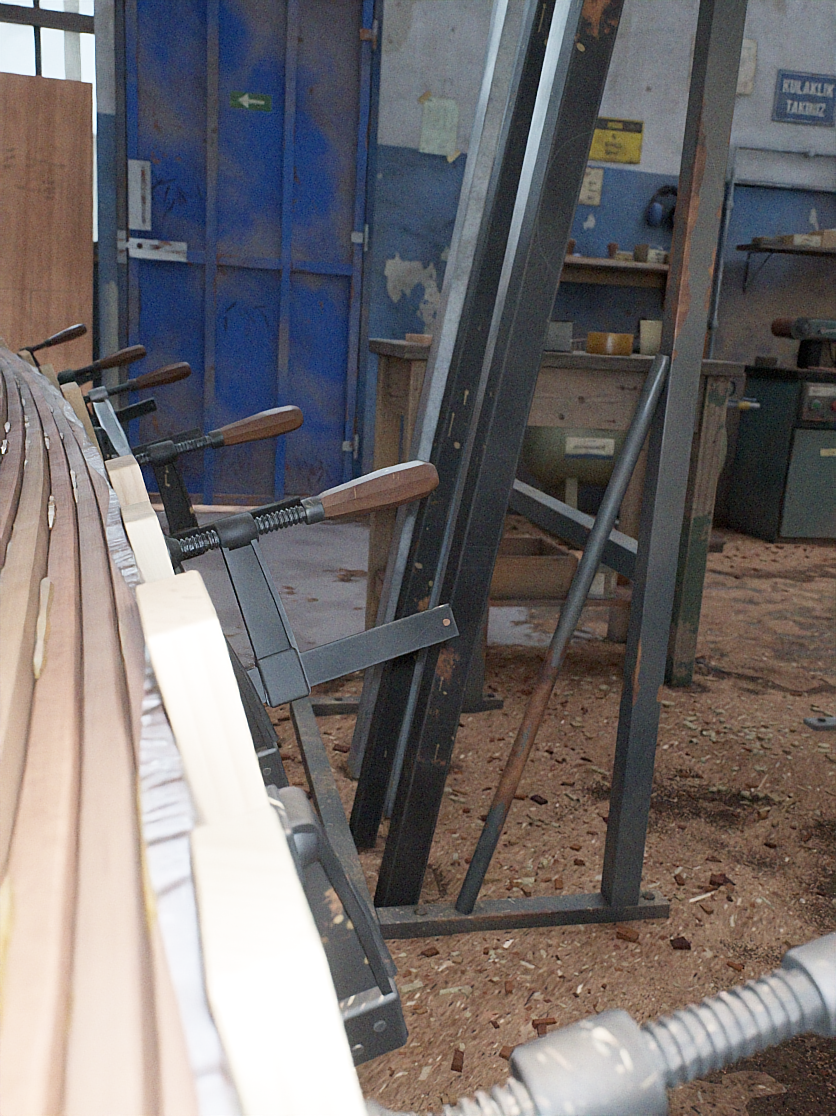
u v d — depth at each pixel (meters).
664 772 1.991
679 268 1.262
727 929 1.469
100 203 3.949
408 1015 1.230
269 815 0.240
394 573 1.809
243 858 0.222
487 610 2.166
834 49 4.443
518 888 1.518
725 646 2.855
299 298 4.212
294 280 4.192
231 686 0.319
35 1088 0.158
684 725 2.211
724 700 2.378
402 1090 1.121
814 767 2.042
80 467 0.782
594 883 1.543
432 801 1.400
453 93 4.140
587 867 1.589
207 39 3.927
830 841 1.766
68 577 0.447
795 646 2.899
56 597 0.421
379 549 2.618
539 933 1.409
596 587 2.478
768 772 1.997
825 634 3.041
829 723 2.234
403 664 1.582
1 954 0.189
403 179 4.172
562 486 4.106
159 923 0.225
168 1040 0.190
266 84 4.006
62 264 4.078
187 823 0.264
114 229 3.980
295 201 4.125
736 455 4.585
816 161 4.539
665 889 1.540
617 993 1.296
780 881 1.611
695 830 1.761
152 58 3.901
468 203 1.692
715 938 1.444
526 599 2.434
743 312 4.624
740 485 4.549
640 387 2.319
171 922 0.224
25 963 0.188
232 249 4.114
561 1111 0.228
